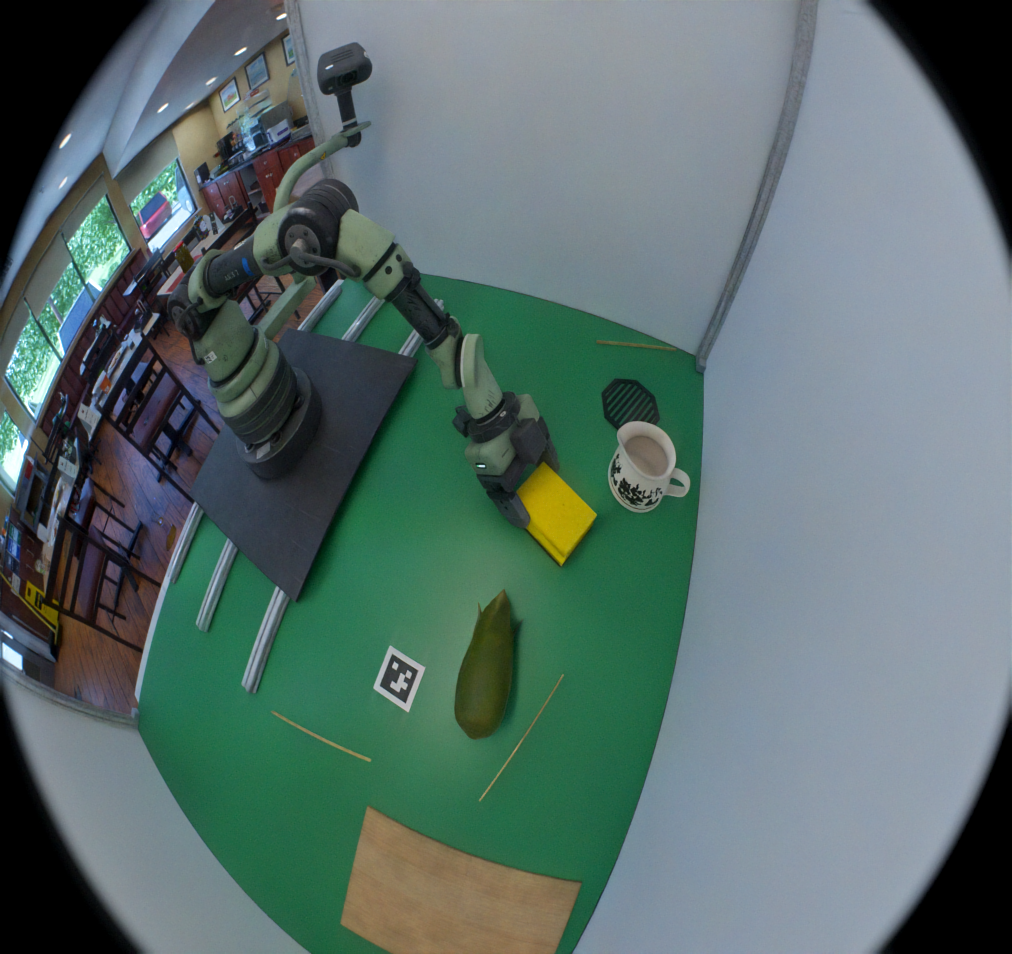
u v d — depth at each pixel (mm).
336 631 416
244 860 241
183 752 299
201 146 2071
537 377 585
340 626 420
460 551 463
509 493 399
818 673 140
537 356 606
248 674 363
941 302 51
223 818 267
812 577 179
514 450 393
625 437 456
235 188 2467
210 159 2353
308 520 455
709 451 484
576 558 455
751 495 315
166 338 2223
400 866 283
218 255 251
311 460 498
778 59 144
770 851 102
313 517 457
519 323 644
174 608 409
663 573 441
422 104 406
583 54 280
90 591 652
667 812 248
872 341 132
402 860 287
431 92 385
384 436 543
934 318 61
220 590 426
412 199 578
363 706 377
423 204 582
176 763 285
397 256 261
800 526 211
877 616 101
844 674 115
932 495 70
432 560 459
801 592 188
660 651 398
